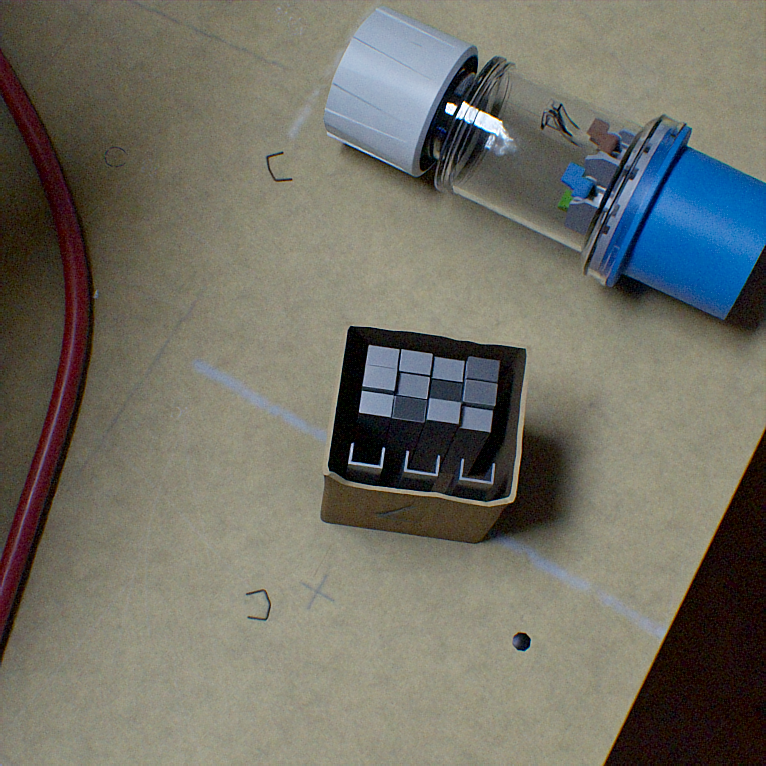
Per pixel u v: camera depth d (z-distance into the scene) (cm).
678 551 62.8
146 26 68.4
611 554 62.6
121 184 66.1
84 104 67.1
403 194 66.8
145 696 59.8
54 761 58.9
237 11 68.9
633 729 140.3
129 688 59.9
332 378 64.1
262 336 64.5
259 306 64.9
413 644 61.0
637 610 62.0
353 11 69.3
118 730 59.4
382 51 61.5
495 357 56.3
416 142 61.8
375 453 61.1
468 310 65.4
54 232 65.3
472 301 65.5
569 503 63.1
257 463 62.8
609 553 62.6
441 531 60.6
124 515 61.9
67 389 62.2
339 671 60.6
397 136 62.1
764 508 147.3
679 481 63.7
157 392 63.5
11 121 66.7
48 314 64.2
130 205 65.9
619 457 63.9
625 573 62.4
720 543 146.0
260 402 63.6
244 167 66.7
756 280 66.6
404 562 62.0
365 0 69.5
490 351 55.7
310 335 64.6
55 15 68.3
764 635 143.7
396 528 61.4
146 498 62.1
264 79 68.0
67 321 63.1
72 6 68.5
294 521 62.2
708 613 143.9
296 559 61.8
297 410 63.6
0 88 66.1
